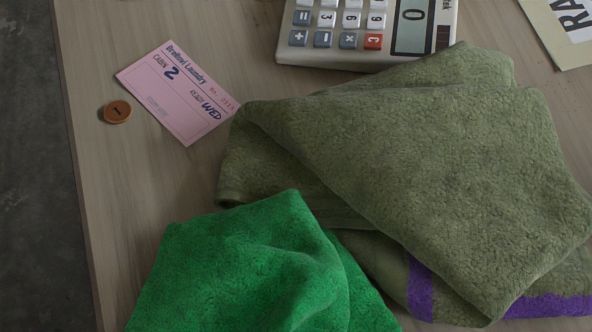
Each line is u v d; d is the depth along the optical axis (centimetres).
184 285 65.0
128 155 74.8
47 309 168.1
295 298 61.7
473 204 65.8
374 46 76.8
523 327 65.7
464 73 71.6
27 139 188.9
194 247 65.4
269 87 78.1
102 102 77.8
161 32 81.8
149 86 78.4
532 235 65.1
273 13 82.7
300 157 70.6
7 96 195.1
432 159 67.2
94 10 83.5
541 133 69.4
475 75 71.6
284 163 72.2
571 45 79.4
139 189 73.0
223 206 71.3
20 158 186.4
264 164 72.3
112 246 70.2
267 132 72.4
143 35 81.7
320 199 70.3
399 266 66.1
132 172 73.9
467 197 66.0
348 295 63.4
